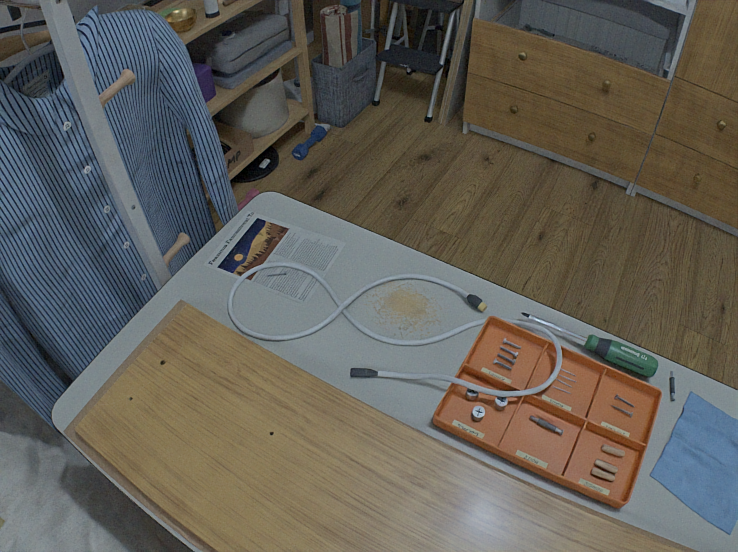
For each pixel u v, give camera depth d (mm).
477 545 481
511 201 1921
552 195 1941
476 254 1753
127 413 585
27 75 582
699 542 470
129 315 874
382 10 2495
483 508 508
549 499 509
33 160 609
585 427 581
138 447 556
